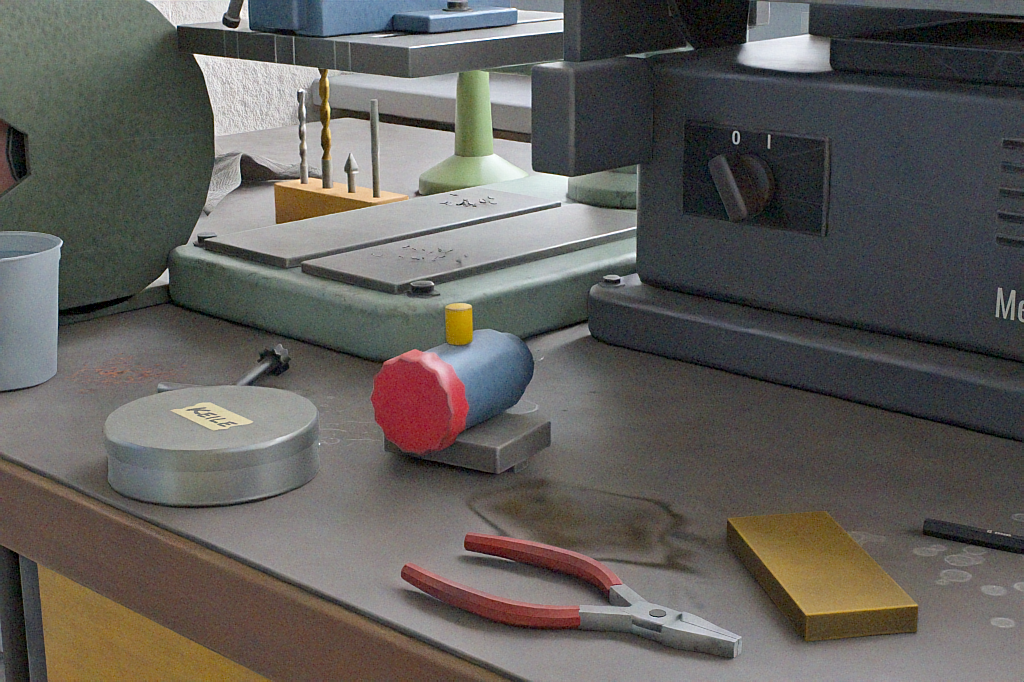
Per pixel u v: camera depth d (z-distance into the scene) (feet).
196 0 5.743
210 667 2.331
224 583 2.145
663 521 2.232
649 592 2.014
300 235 3.360
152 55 3.246
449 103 5.666
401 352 2.918
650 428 2.601
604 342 3.074
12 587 2.685
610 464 2.446
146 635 2.434
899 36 2.839
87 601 2.534
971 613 1.950
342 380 2.860
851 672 1.810
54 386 2.841
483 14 3.102
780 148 2.769
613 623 1.904
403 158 5.041
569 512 2.261
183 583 2.213
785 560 2.018
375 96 5.916
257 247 3.256
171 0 5.672
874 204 2.676
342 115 6.294
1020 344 2.547
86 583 2.392
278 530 2.213
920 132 2.594
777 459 2.461
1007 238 2.522
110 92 3.194
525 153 5.110
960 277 2.595
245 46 3.123
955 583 2.032
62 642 2.614
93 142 3.187
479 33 3.036
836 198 2.723
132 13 3.198
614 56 2.937
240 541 2.178
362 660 1.974
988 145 2.519
